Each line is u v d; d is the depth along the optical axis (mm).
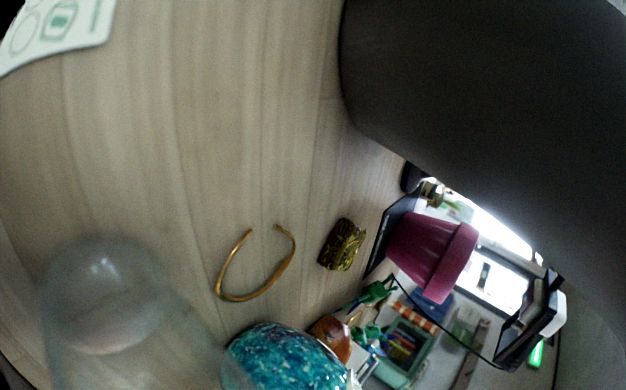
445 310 1720
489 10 68
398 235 391
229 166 114
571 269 86
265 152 128
